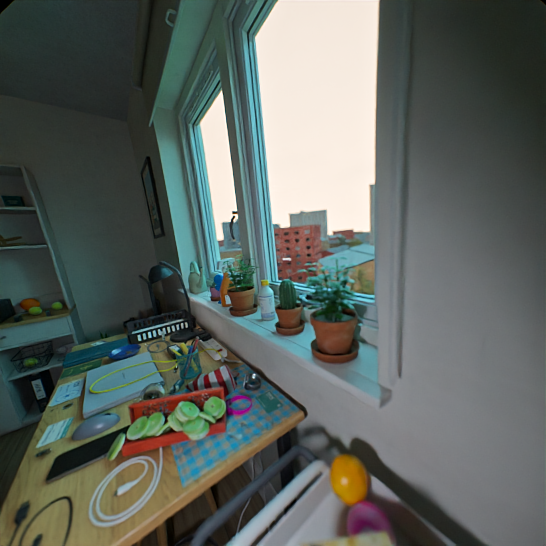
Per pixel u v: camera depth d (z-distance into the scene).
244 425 0.609
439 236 0.323
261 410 0.657
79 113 2.008
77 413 0.725
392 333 0.409
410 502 0.452
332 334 0.524
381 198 0.378
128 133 2.205
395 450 0.454
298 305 0.760
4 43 1.352
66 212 2.022
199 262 1.695
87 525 0.431
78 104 1.917
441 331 0.344
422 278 0.351
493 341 0.299
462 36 0.273
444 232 0.317
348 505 0.421
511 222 0.266
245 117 0.931
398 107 0.334
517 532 0.324
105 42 1.391
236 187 1.032
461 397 0.341
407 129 0.330
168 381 0.844
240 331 0.973
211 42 0.967
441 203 0.314
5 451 1.565
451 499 0.387
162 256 2.136
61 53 1.450
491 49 0.257
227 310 1.038
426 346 0.366
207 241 1.598
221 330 1.172
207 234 1.592
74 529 0.428
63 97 1.831
